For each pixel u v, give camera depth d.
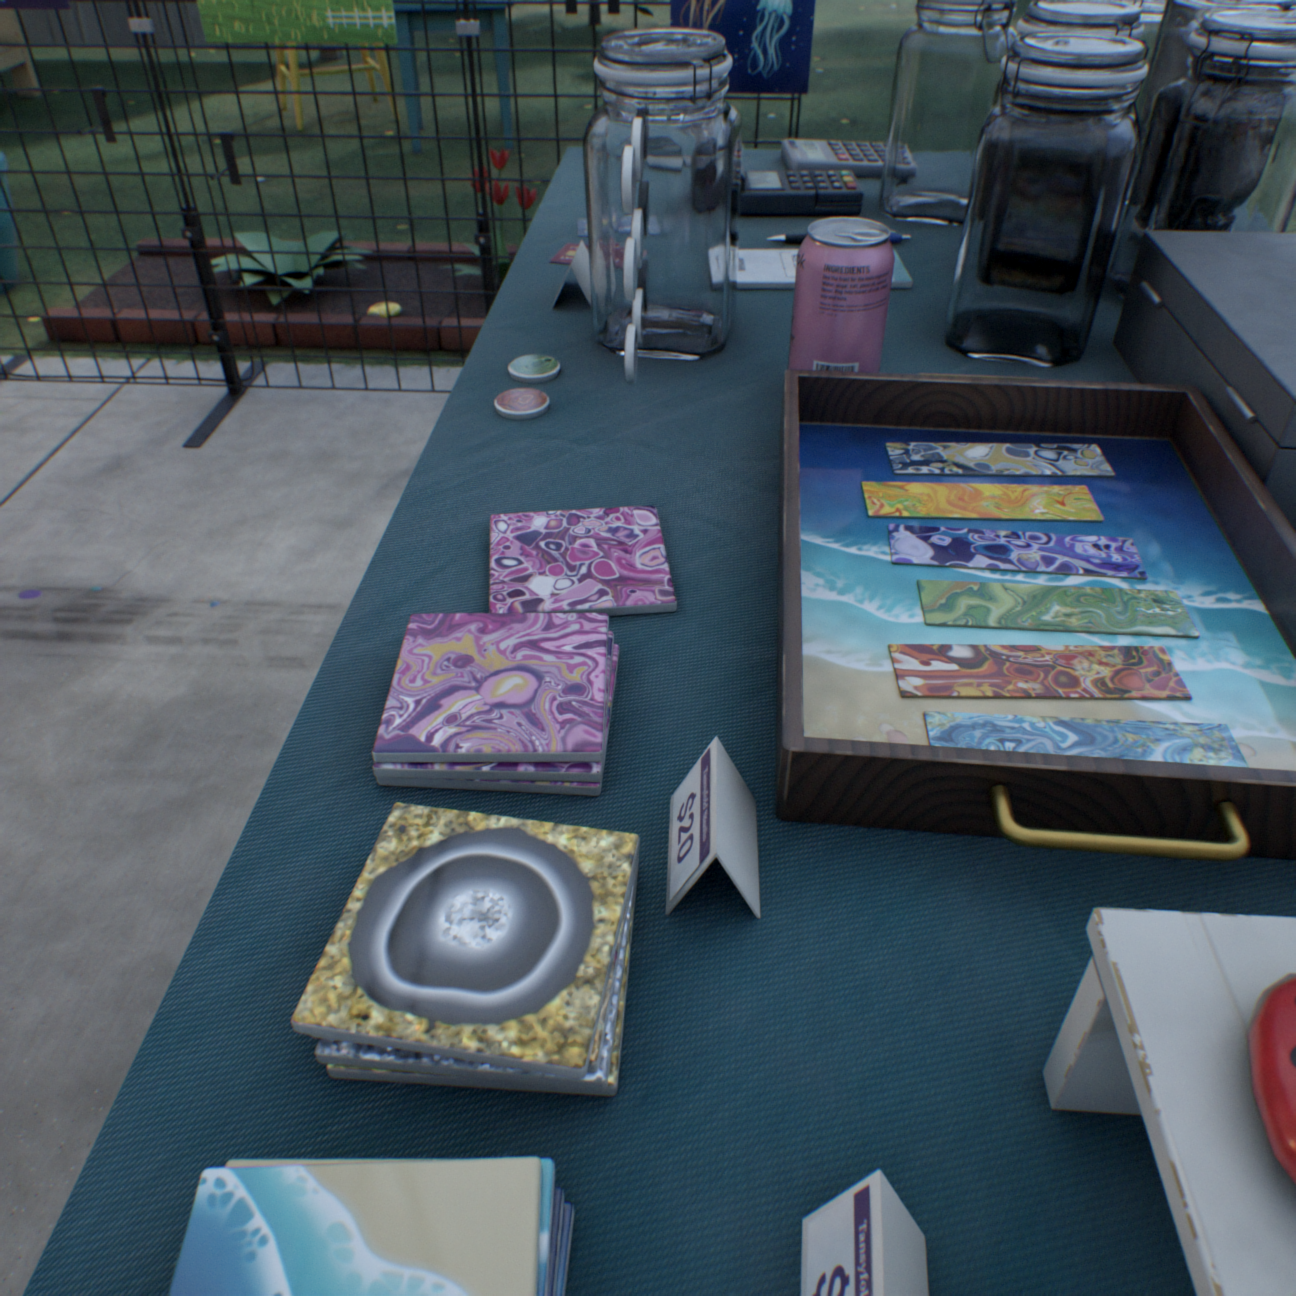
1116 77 0.721
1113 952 0.325
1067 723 0.504
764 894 0.442
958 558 0.612
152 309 2.793
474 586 0.612
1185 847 0.417
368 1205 0.315
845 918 0.432
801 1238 0.337
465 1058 0.357
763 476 0.708
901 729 0.505
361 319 2.735
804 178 1.143
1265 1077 0.277
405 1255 0.304
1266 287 0.724
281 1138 0.363
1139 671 0.534
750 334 0.890
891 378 0.720
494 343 0.878
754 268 0.989
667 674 0.551
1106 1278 0.328
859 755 0.442
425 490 0.696
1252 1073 0.284
